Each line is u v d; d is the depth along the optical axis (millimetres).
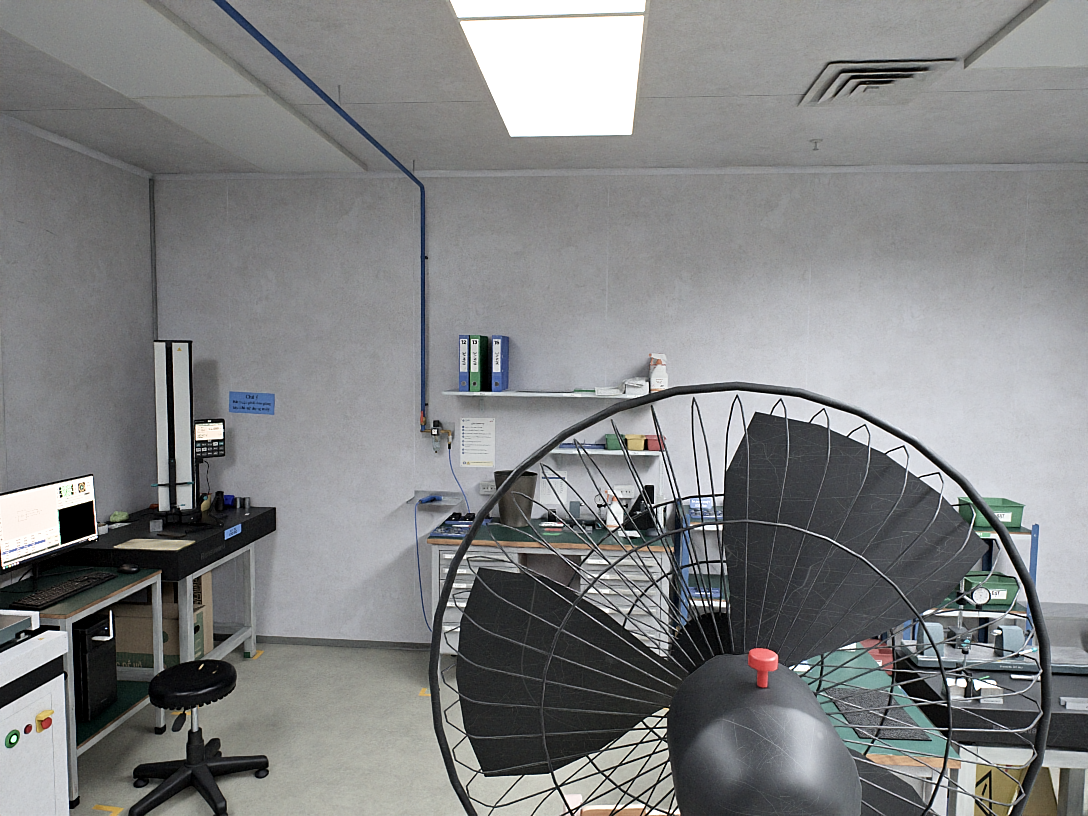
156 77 2722
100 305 3939
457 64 2653
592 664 879
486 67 2593
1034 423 4012
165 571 3420
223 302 4374
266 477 4429
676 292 4134
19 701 2359
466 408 4289
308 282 4319
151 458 4402
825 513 852
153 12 2201
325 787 3010
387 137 3555
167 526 3891
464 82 2827
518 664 891
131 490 4222
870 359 4066
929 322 4024
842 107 3062
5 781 2310
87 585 3102
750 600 878
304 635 4480
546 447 875
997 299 3984
